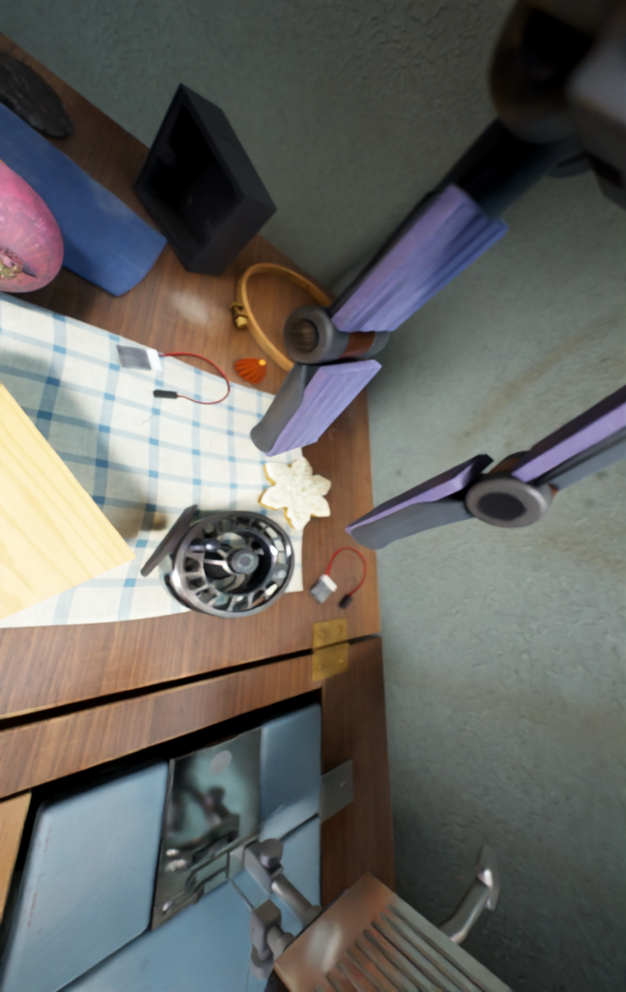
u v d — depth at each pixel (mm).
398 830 342
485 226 57
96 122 262
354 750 285
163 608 209
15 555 122
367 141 448
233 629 238
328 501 340
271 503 277
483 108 415
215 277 309
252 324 315
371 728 304
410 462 439
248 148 457
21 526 125
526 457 64
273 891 171
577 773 260
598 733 257
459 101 409
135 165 278
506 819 283
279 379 334
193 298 285
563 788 263
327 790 256
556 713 277
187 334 272
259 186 243
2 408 130
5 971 134
